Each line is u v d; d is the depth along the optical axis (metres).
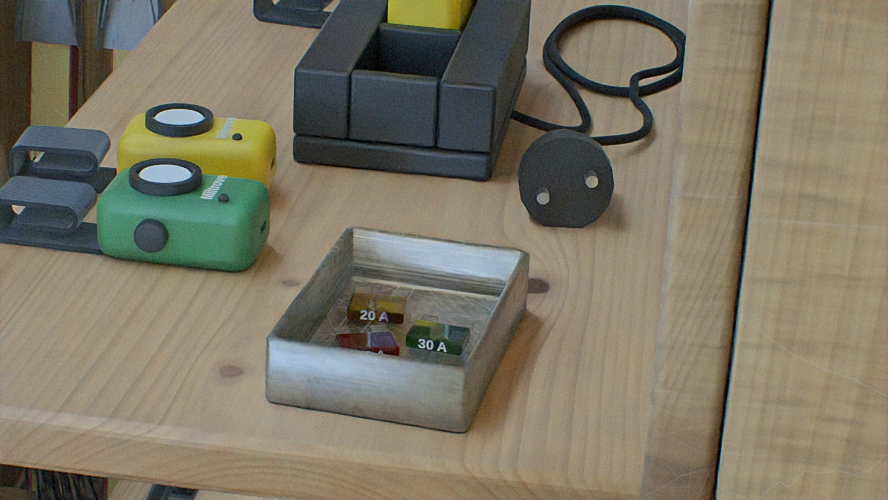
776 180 0.410
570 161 0.797
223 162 0.795
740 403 0.429
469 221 0.805
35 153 2.285
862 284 0.416
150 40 0.981
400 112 0.834
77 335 0.700
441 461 0.637
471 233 0.795
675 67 0.966
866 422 0.427
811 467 0.433
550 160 0.797
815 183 0.409
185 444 0.644
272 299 0.733
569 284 0.757
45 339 0.696
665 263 0.434
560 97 0.938
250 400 0.665
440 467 0.636
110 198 0.746
